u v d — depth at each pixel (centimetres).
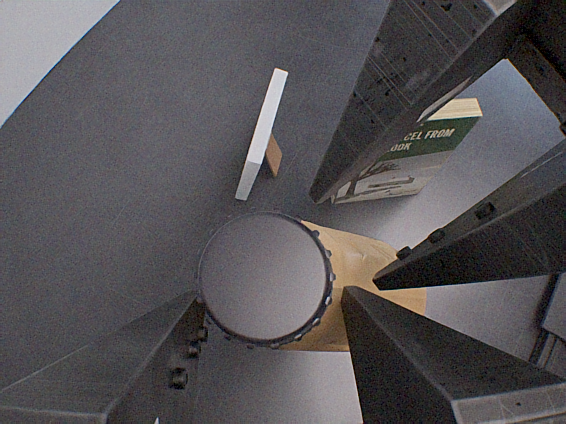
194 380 12.1
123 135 49.6
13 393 5.8
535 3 7.9
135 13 56.9
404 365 7.8
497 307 41.6
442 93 10.5
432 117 29.3
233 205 46.1
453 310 41.6
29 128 50.5
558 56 9.6
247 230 12.3
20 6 43.5
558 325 38.2
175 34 55.1
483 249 9.5
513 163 47.4
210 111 50.5
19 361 40.3
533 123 49.3
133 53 54.2
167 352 9.1
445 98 11.5
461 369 6.8
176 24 55.8
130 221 45.7
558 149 11.0
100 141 49.4
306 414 38.5
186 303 12.3
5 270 43.9
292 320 11.7
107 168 48.1
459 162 47.5
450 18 7.4
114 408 5.7
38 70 51.8
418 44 8.3
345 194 43.3
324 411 38.6
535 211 7.9
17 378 39.7
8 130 50.5
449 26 7.5
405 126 11.6
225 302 11.8
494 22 7.0
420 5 7.8
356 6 56.3
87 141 49.5
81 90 52.3
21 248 44.8
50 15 48.4
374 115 10.2
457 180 46.7
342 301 14.8
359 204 45.9
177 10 56.8
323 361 40.3
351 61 52.8
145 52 54.1
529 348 40.0
